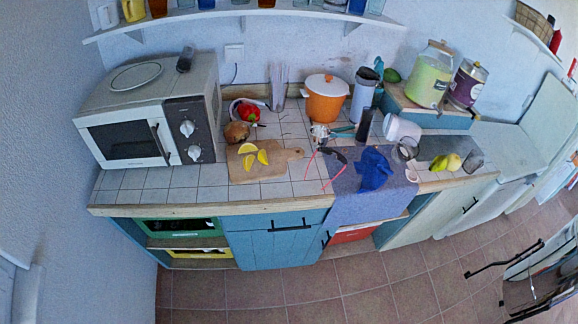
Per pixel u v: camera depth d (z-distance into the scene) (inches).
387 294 49.74
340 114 39.53
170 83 24.32
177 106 22.06
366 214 32.37
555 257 19.03
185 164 28.96
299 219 31.73
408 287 50.65
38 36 12.99
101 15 19.13
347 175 30.11
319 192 28.28
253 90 39.43
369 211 31.74
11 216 10.94
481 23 30.05
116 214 25.02
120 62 30.72
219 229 39.27
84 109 20.90
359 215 32.24
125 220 32.26
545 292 18.34
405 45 35.52
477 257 54.80
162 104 21.92
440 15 30.16
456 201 38.83
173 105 21.87
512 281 29.81
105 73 30.89
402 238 49.89
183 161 28.42
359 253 55.21
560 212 64.31
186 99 22.18
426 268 54.09
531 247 29.19
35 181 15.64
